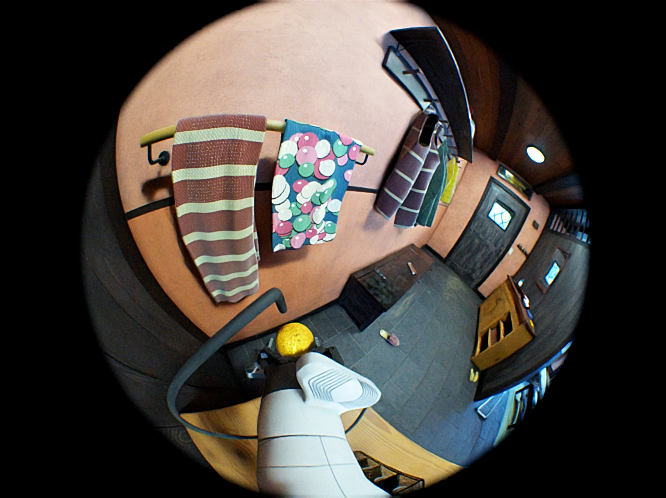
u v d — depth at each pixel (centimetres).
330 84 24.1
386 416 54.4
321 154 30.6
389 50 15.5
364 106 34.2
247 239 30.9
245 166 21.8
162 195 16.9
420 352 104.9
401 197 61.8
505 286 117.2
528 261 96.2
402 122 46.8
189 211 18.9
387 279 113.6
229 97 14.6
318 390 7.3
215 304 47.3
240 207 25.4
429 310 151.9
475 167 164.3
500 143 72.4
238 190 23.1
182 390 10.4
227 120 13.9
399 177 56.7
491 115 47.3
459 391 61.2
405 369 89.9
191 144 12.2
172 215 21.5
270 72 14.7
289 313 93.2
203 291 40.2
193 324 41.5
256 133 18.9
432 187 83.3
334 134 28.3
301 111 27.2
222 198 22.5
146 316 12.6
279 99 21.8
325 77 21.7
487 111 47.2
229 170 20.1
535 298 50.3
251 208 28.3
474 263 209.3
